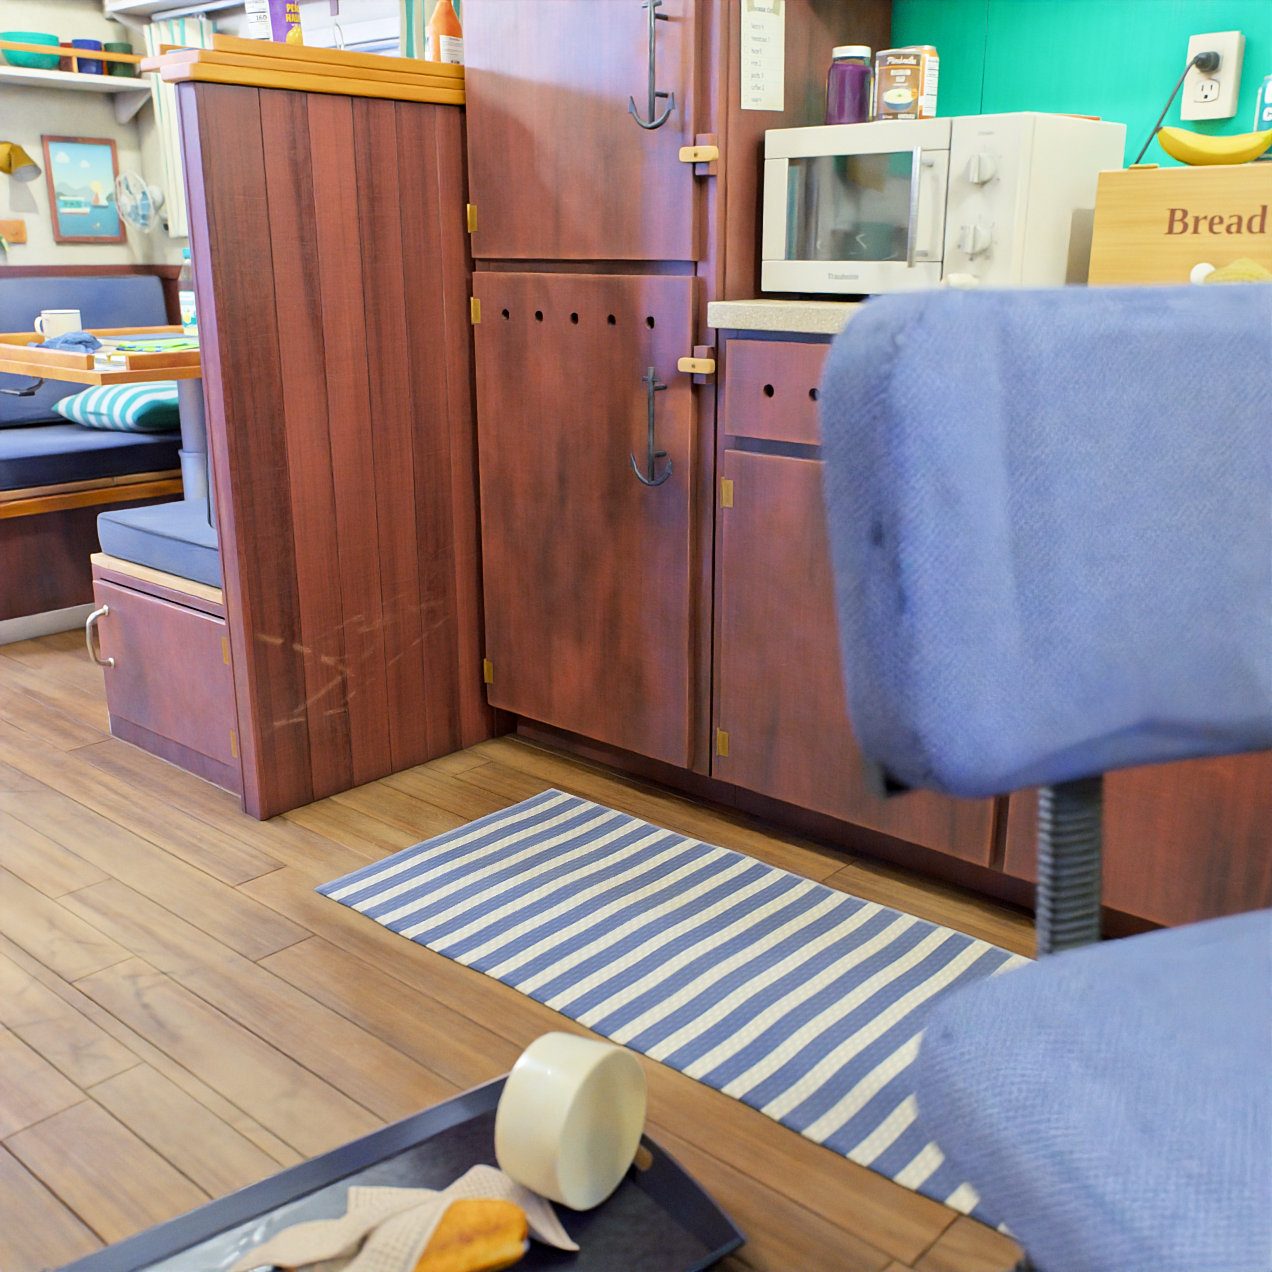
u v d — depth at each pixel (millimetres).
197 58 2065
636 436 2310
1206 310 983
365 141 2307
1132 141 2137
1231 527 1007
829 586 2105
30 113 3820
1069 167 1966
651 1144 1485
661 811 2448
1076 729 988
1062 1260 790
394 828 2381
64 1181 1496
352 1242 1267
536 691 2627
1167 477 985
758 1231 1415
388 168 2352
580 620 2501
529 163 2342
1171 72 2078
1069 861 1097
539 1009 1821
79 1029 1781
